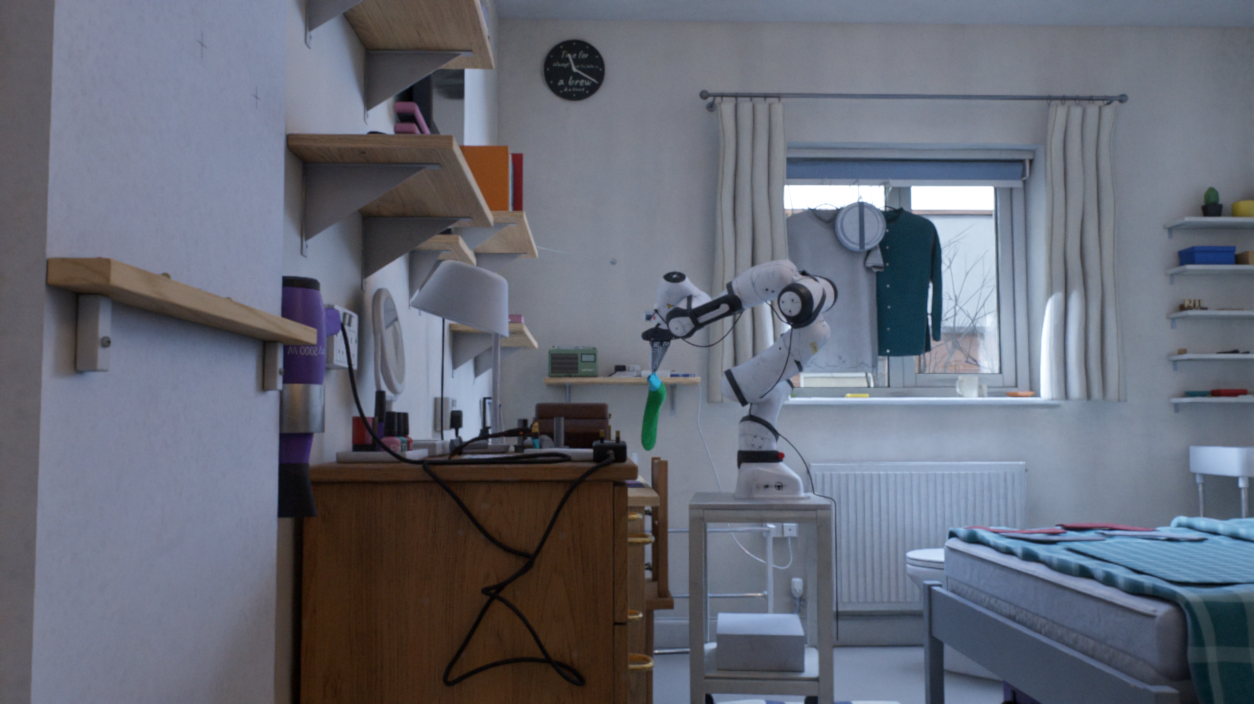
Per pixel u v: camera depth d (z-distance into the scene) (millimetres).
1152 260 4512
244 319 921
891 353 4529
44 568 662
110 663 753
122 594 772
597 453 1462
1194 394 4390
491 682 1402
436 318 2713
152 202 824
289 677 1401
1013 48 4551
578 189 4441
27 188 666
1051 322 4330
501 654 1405
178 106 876
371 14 1706
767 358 3027
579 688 1406
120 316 768
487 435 1746
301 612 1459
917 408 4433
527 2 4306
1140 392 4472
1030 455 4437
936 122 4517
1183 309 4448
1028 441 4441
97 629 733
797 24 4523
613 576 1433
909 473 4343
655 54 4492
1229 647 2028
